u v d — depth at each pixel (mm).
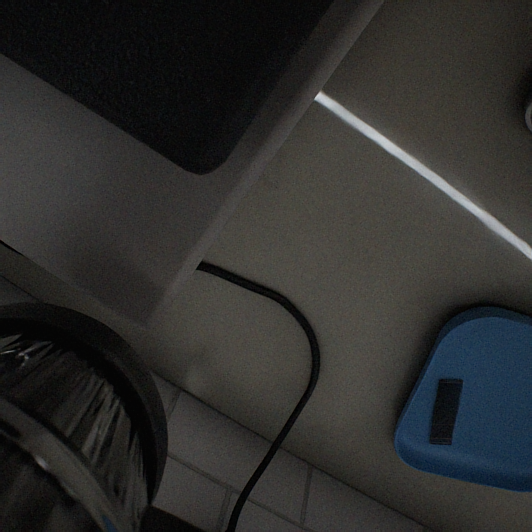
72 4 121
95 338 157
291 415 507
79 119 161
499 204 404
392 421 524
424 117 385
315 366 497
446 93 373
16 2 122
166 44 122
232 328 504
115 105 131
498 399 487
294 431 552
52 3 121
